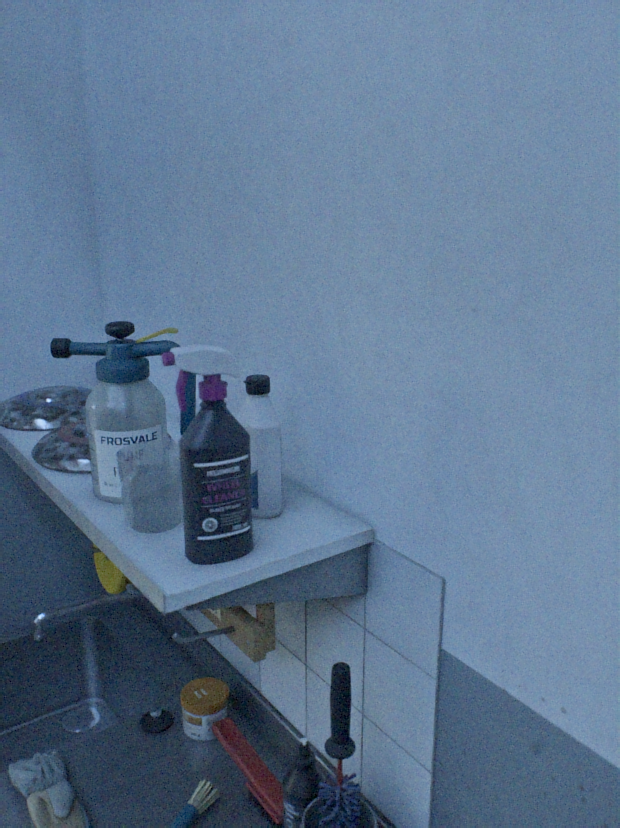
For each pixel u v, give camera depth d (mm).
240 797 1330
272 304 1210
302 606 1290
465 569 961
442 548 989
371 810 1112
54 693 1854
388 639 1109
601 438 767
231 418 957
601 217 724
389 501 1060
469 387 900
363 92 956
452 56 833
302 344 1163
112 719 1841
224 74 1204
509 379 849
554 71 736
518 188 794
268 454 1085
